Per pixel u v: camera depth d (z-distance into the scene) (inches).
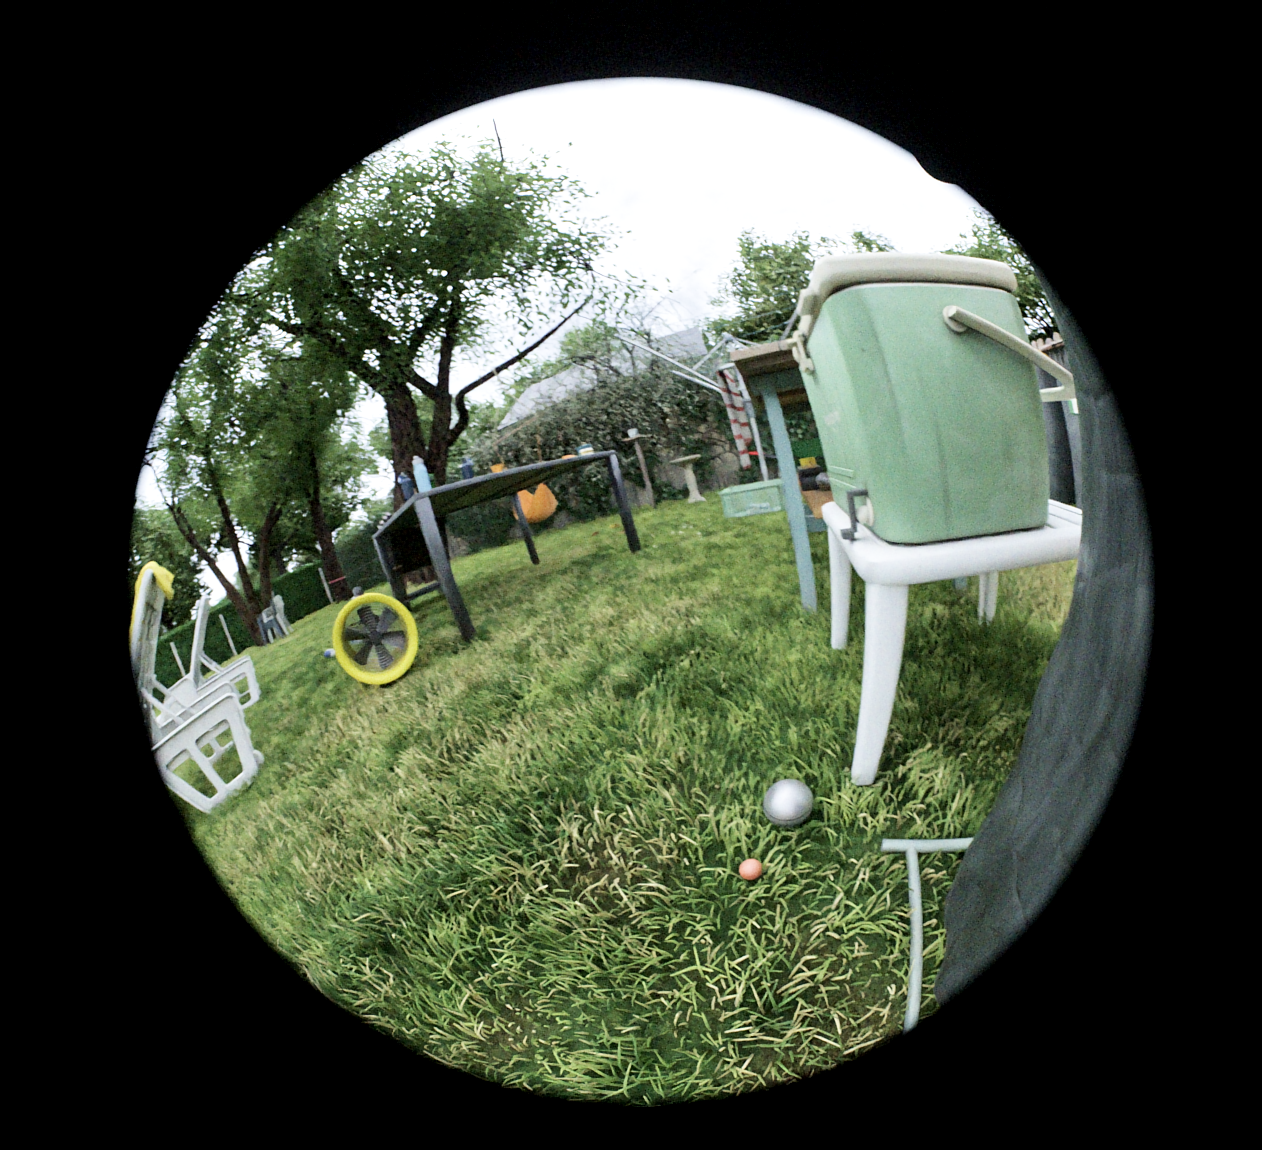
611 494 256.30
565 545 164.63
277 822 19.12
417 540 101.48
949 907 5.61
